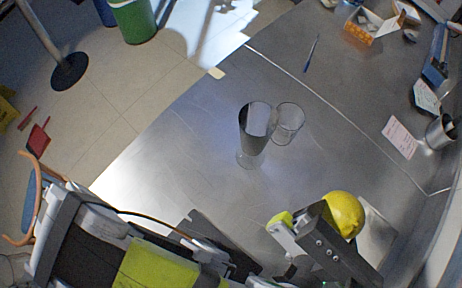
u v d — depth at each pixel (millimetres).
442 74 552
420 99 575
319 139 540
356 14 703
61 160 1416
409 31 684
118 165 512
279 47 628
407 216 479
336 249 218
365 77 606
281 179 509
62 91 1605
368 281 208
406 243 450
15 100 1592
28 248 1185
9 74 1712
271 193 499
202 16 1849
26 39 1885
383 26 620
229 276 304
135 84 1612
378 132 550
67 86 1610
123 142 1467
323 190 502
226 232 471
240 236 469
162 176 506
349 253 223
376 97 585
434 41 641
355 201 328
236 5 1905
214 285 156
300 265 271
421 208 484
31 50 1806
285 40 638
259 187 503
